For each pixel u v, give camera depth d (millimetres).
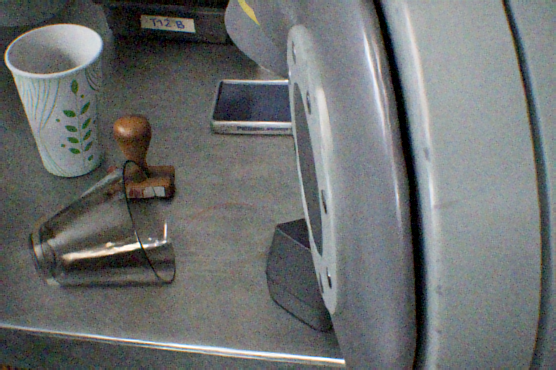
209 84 1006
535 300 176
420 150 170
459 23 172
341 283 199
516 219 170
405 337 184
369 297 188
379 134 174
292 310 765
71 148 881
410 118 172
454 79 169
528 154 169
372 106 175
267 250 824
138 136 837
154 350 758
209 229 845
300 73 205
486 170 168
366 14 179
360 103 177
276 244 749
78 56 897
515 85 169
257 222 850
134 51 1058
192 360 758
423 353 191
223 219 854
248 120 938
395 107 173
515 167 169
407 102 173
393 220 174
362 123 177
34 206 875
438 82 169
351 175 182
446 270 172
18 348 783
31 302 787
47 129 867
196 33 1052
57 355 780
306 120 205
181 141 937
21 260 824
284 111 947
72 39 890
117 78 1020
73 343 768
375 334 192
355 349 210
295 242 732
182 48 1058
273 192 878
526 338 181
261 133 938
